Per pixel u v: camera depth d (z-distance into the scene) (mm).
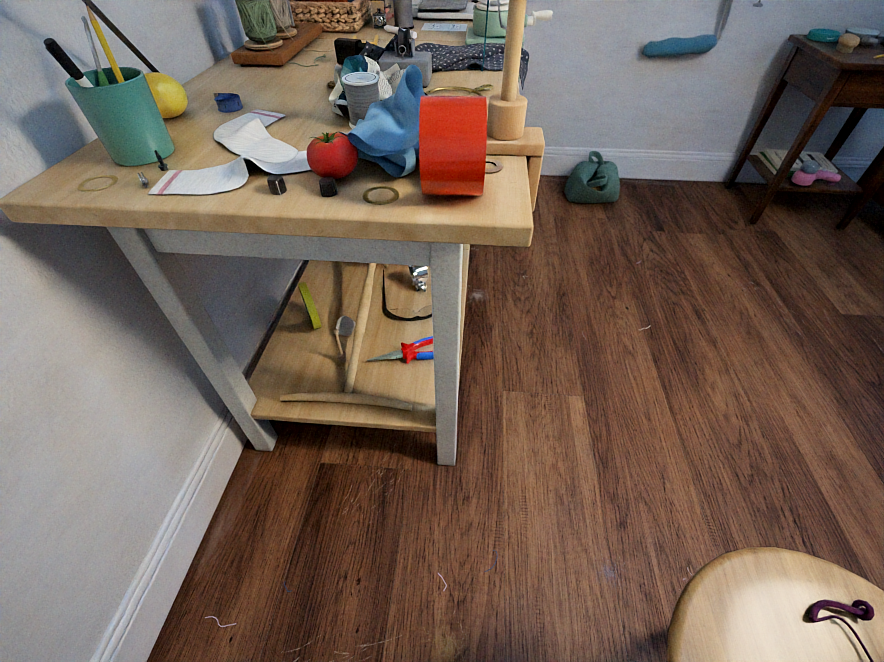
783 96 1769
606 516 954
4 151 508
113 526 701
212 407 955
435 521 947
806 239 1702
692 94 1791
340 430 1106
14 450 540
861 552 902
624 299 1455
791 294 1472
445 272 603
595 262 1599
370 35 999
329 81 763
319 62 846
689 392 1188
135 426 735
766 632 436
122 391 703
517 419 1128
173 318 726
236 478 1016
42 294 563
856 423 1119
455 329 686
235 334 1030
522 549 907
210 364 814
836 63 1353
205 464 923
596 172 1893
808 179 1638
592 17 1632
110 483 690
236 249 620
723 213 1838
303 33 914
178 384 838
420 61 708
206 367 822
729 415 1136
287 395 957
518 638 799
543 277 1538
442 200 473
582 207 1873
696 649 425
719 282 1517
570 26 1658
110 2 638
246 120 627
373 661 776
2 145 506
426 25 1068
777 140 1894
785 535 926
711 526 939
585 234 1728
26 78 528
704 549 906
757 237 1712
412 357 1035
